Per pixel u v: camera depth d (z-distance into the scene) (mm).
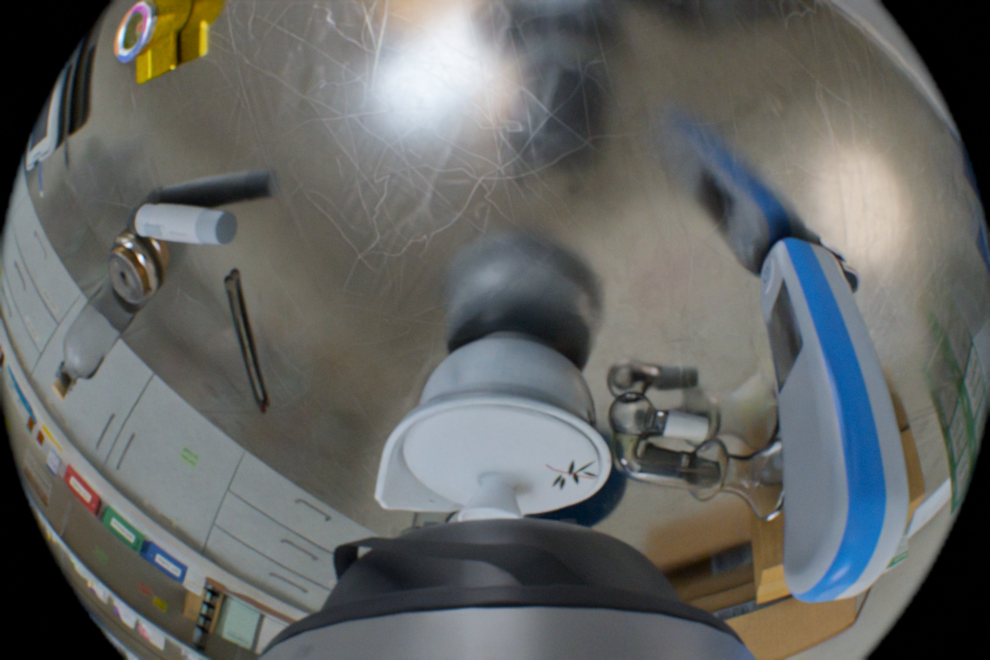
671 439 261
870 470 70
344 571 88
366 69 149
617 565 72
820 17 101
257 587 1103
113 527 915
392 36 140
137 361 1111
